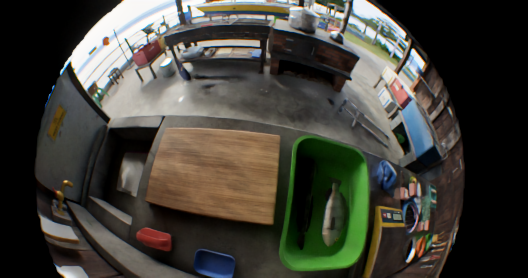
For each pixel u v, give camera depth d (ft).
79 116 1.005
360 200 1.264
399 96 3.922
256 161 1.459
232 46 5.854
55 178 0.569
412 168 3.991
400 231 1.128
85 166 1.454
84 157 1.397
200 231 1.363
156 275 0.890
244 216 1.311
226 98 5.274
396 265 0.972
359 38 12.081
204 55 5.273
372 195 1.525
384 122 5.295
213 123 1.709
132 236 1.299
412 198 1.413
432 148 2.103
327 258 1.210
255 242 1.340
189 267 1.245
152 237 1.108
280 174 1.533
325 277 1.202
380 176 1.523
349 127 5.007
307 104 5.249
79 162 1.269
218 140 1.524
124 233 1.299
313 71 5.737
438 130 1.902
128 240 1.283
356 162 1.396
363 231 1.093
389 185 1.401
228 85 5.511
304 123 4.963
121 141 2.198
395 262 0.993
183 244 1.316
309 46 3.827
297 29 3.538
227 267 1.250
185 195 1.358
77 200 1.221
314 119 5.034
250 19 3.722
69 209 0.806
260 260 1.287
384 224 1.226
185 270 1.231
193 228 1.369
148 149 2.128
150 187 1.374
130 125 1.753
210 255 1.283
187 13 7.930
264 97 5.294
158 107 5.261
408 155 3.885
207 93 5.383
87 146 1.437
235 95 5.320
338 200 1.354
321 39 3.331
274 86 5.508
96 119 1.510
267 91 5.402
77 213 0.903
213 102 5.220
